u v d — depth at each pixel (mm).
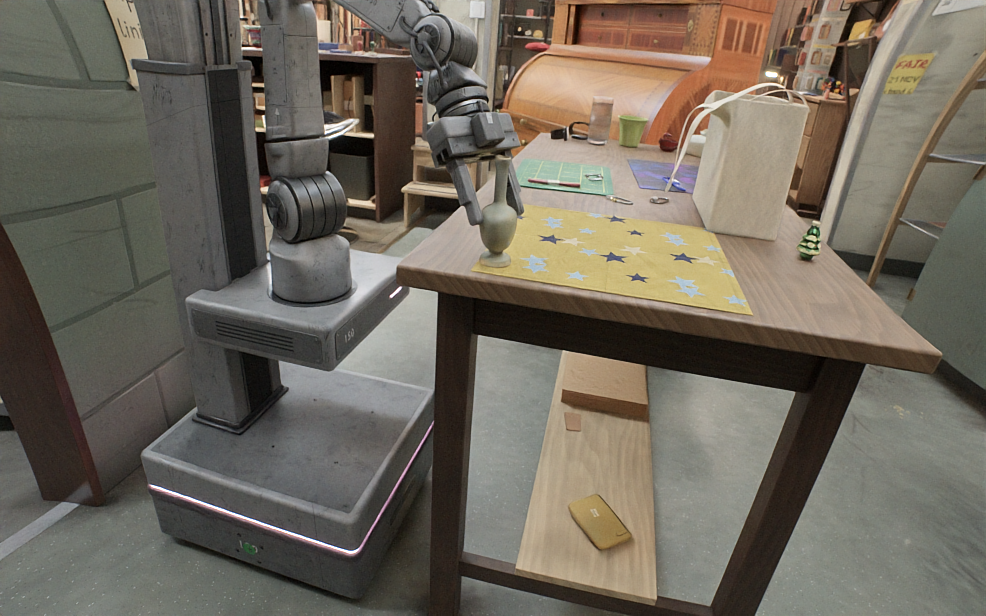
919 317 2141
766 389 1886
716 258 797
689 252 813
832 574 1197
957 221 2042
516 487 1384
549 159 1412
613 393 1380
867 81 2887
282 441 1109
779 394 1862
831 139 4008
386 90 3026
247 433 1120
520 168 1266
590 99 2098
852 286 743
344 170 3204
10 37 957
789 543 1266
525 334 754
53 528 1172
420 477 1296
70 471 1178
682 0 1867
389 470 1073
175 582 1061
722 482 1450
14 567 1110
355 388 1294
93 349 1149
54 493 1219
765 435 1648
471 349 778
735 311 633
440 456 858
